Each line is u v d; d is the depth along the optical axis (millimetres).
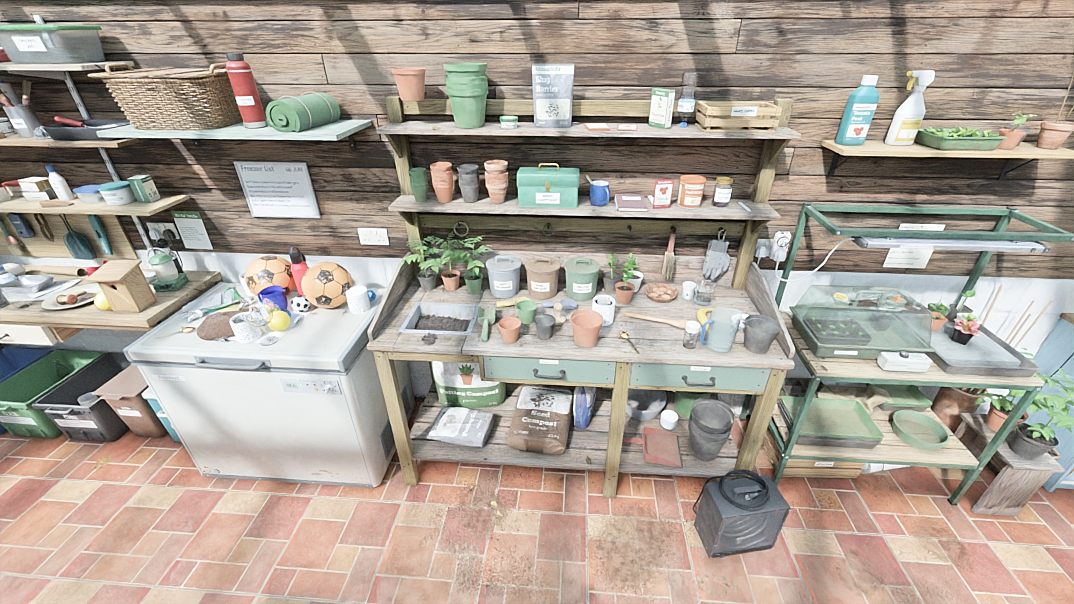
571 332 1885
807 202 2000
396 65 1865
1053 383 1881
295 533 2061
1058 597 1821
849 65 1745
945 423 2352
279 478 2243
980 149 1703
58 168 2213
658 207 1911
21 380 2607
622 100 1843
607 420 2389
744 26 1707
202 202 2249
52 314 2051
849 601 1810
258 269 2087
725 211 1883
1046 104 1762
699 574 1901
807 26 1692
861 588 1851
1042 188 1919
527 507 2170
